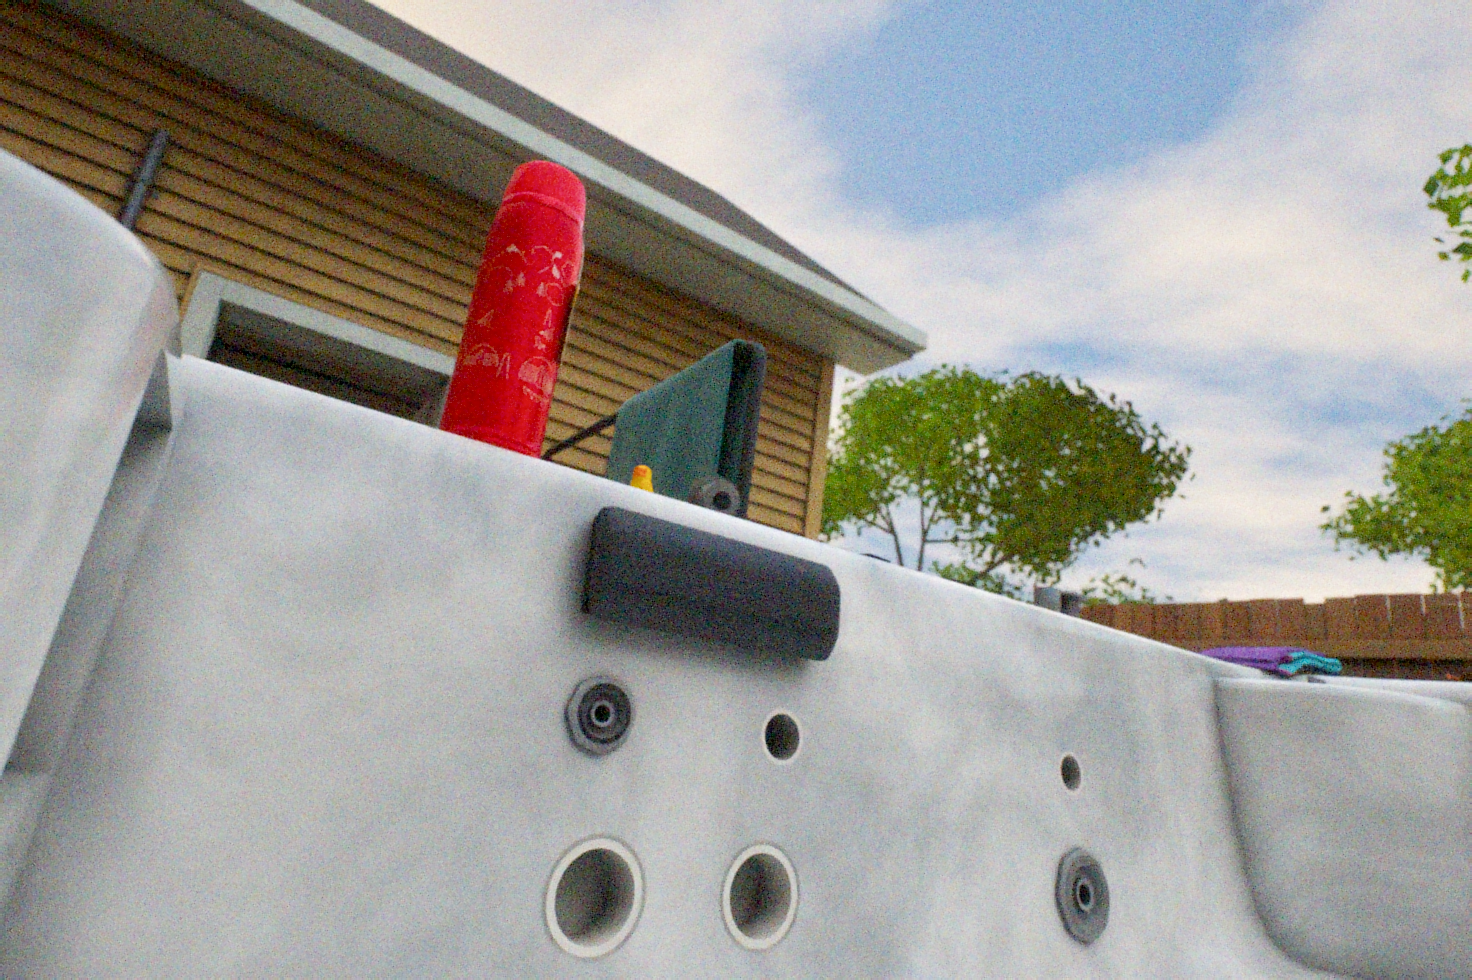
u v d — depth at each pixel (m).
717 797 0.637
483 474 0.597
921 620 0.832
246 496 0.502
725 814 0.637
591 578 0.595
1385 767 1.015
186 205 3.086
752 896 0.680
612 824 0.582
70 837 0.413
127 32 3.026
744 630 0.657
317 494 0.527
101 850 0.418
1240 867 1.050
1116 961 0.863
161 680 0.452
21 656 0.265
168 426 0.438
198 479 0.490
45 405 0.260
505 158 3.443
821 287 4.254
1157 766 1.011
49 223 0.258
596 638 0.614
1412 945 0.955
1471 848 0.999
